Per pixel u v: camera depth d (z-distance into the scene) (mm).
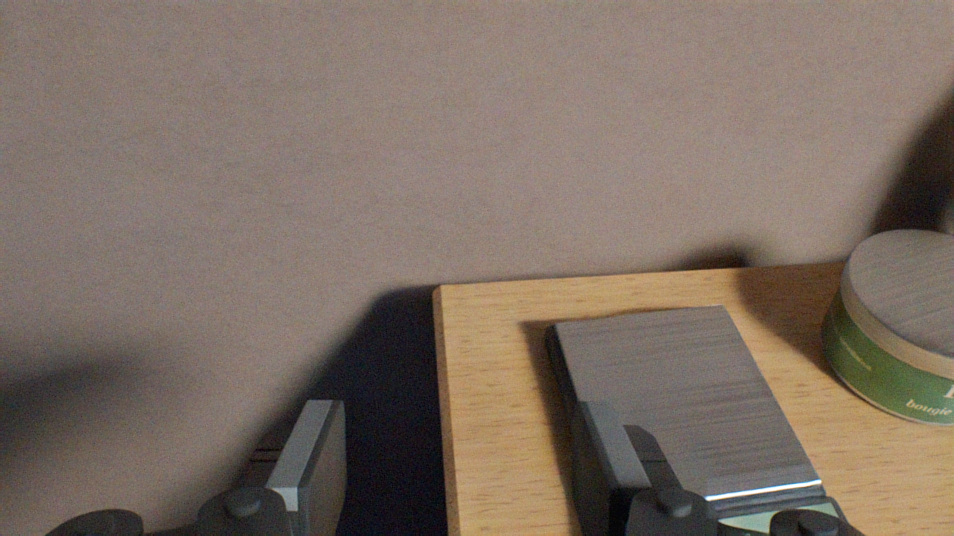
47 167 336
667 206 384
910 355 278
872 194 391
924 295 291
